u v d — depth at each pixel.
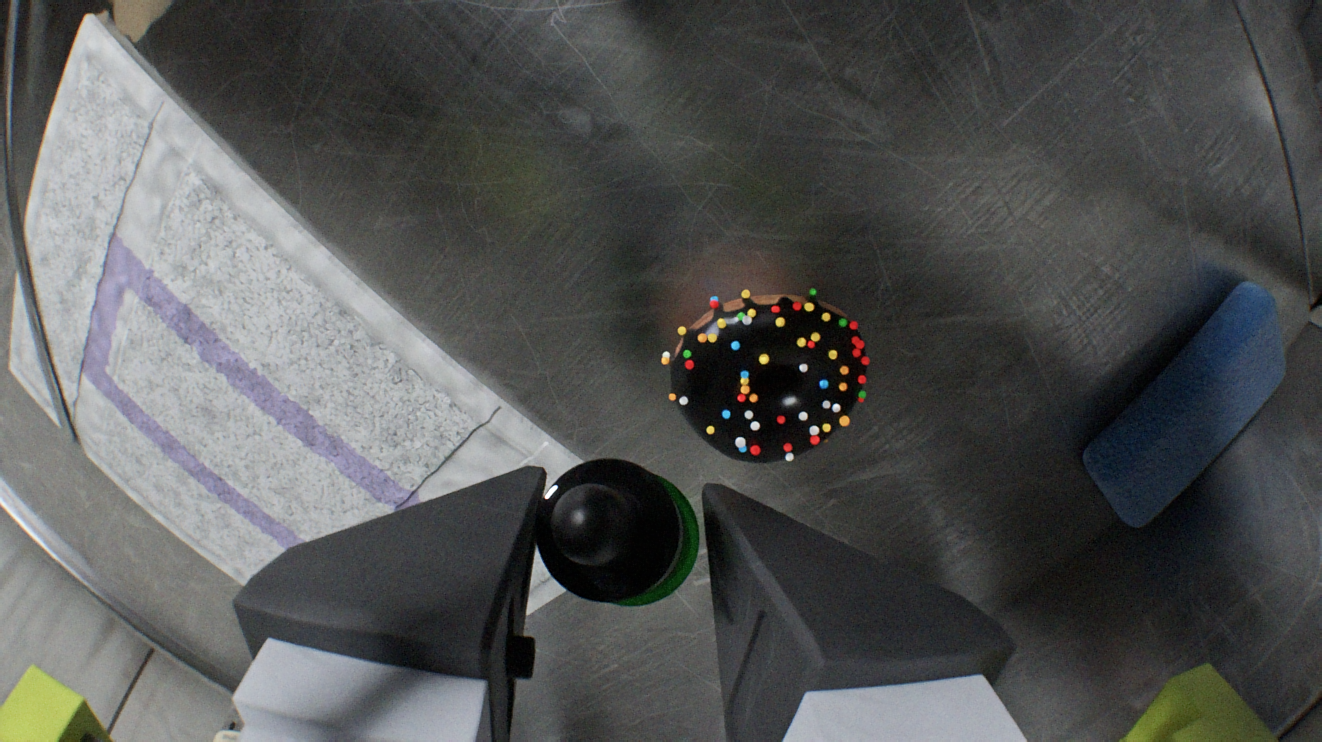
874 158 0.152
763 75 0.140
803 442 0.172
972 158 0.152
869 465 0.208
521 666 0.061
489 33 0.132
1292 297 0.177
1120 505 0.202
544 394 0.187
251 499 0.204
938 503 0.221
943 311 0.177
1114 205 0.158
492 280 0.167
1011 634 0.252
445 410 0.184
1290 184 0.150
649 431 0.196
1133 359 0.190
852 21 0.133
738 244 0.164
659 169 0.152
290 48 0.128
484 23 0.130
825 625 0.055
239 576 0.231
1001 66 0.138
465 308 0.171
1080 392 0.196
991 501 0.223
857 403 0.193
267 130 0.138
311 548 0.053
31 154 0.125
